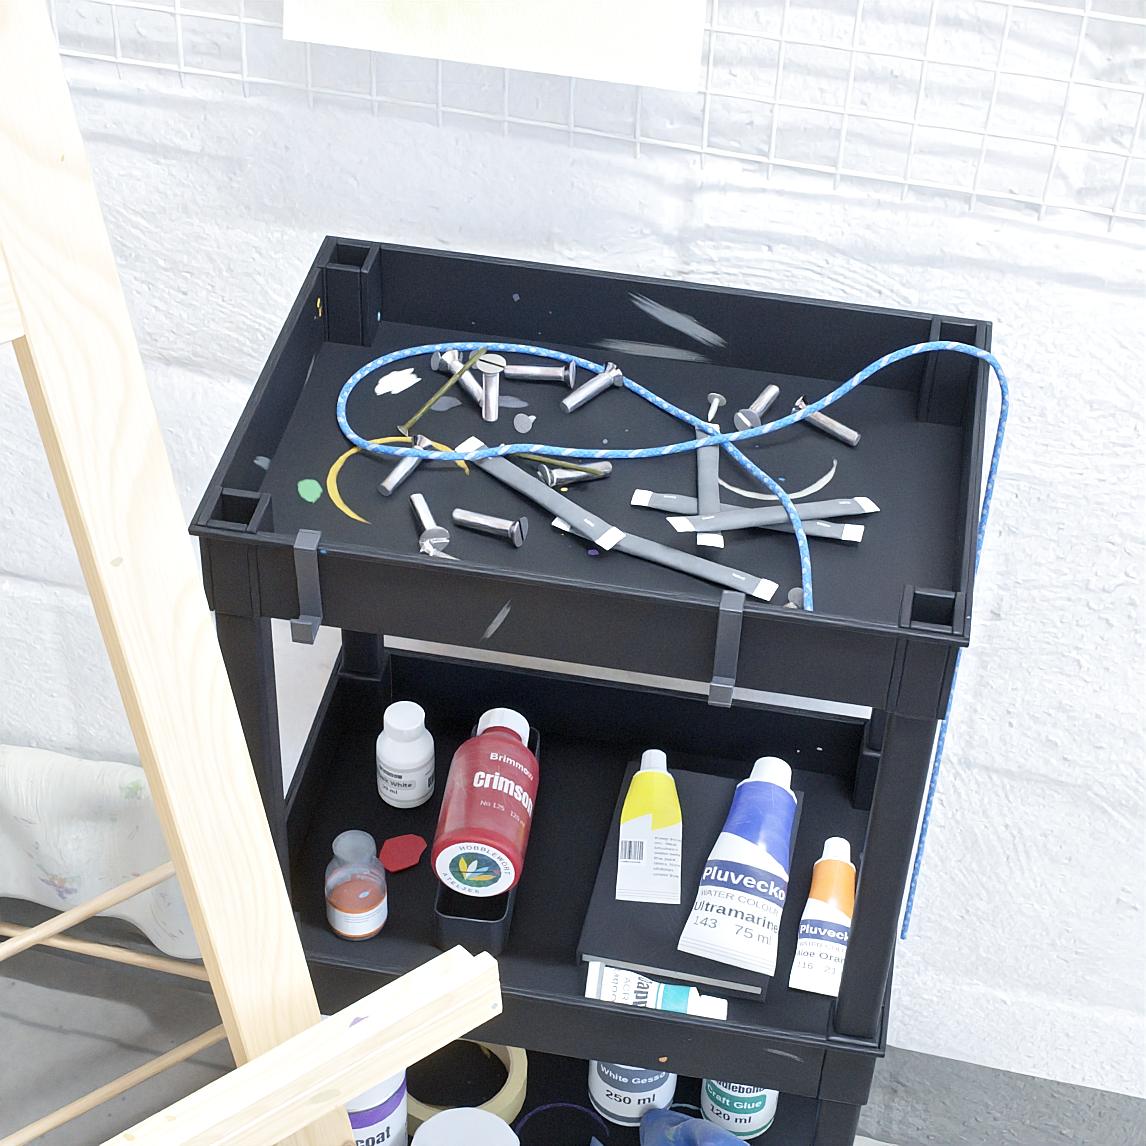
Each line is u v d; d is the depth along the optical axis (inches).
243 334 52.96
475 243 49.78
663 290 46.28
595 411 45.97
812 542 43.21
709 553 42.88
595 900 50.61
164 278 52.48
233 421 54.79
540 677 54.03
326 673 59.58
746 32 43.91
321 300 46.63
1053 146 44.89
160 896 62.90
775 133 45.27
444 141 48.32
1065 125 44.58
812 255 47.83
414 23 44.71
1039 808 56.66
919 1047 63.66
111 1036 68.78
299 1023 40.86
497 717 52.01
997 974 60.98
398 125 48.31
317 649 59.18
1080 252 46.22
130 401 33.04
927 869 58.99
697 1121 57.67
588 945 49.67
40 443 56.74
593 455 44.75
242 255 51.54
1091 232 46.01
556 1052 48.30
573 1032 47.75
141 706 35.59
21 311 31.35
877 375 46.70
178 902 62.69
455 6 44.38
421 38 44.82
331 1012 48.79
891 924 44.00
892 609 41.89
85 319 32.00
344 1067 38.91
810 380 46.97
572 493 44.05
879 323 45.87
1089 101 44.31
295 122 48.82
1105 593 51.79
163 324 53.34
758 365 47.07
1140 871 57.23
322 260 46.35
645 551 42.52
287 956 39.94
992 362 44.42
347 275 46.23
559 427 45.55
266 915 39.19
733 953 49.33
